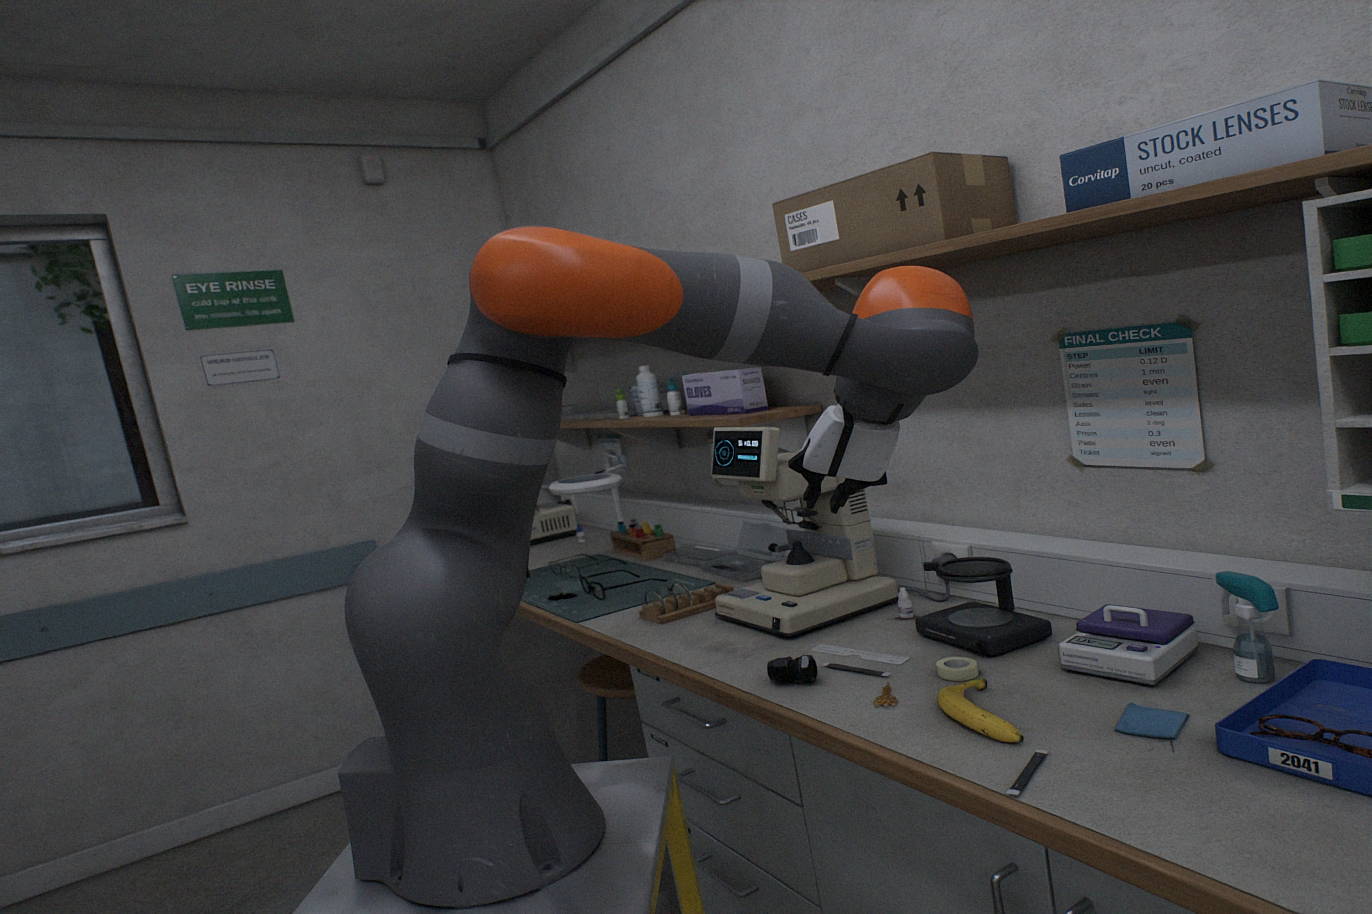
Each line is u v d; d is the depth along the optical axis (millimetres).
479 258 797
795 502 2084
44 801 2357
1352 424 877
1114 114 1262
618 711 2503
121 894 2296
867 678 1261
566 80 2437
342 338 2751
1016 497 1563
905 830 1066
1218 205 1067
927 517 1750
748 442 1498
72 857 2382
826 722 1130
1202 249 1208
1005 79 1387
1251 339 1184
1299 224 1106
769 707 1201
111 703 2436
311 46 2334
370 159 2739
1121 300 1320
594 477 2167
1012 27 1357
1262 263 1151
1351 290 905
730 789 1401
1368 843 752
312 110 2684
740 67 1884
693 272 828
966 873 995
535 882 869
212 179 2541
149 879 2356
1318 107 894
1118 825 823
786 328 864
